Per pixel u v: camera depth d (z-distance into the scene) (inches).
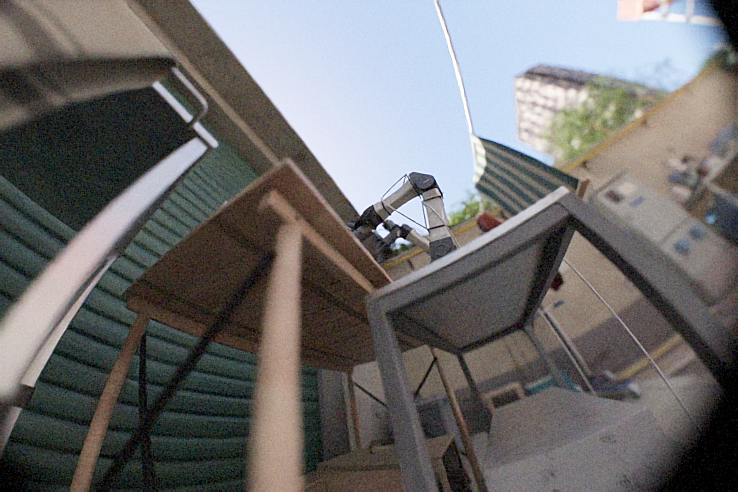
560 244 10.67
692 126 44.97
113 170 11.36
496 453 8.44
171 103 9.78
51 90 3.67
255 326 21.16
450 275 11.21
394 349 10.67
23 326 2.28
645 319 37.26
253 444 3.64
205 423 20.94
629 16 35.91
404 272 110.70
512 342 62.74
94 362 14.77
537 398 17.37
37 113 3.26
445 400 41.97
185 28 44.26
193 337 27.03
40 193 10.86
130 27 5.41
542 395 17.56
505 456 7.55
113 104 8.86
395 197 29.04
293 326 6.18
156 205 13.78
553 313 59.49
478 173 62.71
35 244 13.98
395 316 14.03
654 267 4.71
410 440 7.14
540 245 12.31
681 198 38.29
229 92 58.42
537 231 9.30
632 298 43.35
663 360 21.67
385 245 38.46
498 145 46.27
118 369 10.98
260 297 16.99
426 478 5.76
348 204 94.36
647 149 60.33
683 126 48.76
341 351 31.60
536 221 9.60
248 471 20.55
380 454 20.25
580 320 52.08
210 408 22.81
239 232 11.76
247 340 23.71
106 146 10.24
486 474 6.75
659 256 38.84
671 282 4.00
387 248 39.93
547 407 12.52
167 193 13.30
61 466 6.93
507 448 8.48
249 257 13.38
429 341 19.91
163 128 10.45
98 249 4.60
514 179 46.24
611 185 59.47
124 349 12.20
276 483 2.92
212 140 11.91
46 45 2.53
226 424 23.06
